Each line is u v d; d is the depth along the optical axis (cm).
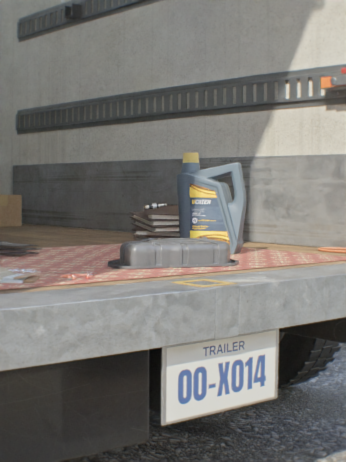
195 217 230.5
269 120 272.7
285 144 267.4
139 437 170.0
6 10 418.2
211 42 293.9
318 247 257.7
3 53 421.2
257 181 277.7
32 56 396.2
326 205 254.2
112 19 342.1
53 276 170.2
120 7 336.7
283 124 267.8
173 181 312.9
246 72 280.4
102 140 350.1
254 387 166.8
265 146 274.6
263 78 273.7
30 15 396.7
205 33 296.3
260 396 168.1
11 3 413.7
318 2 253.6
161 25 316.3
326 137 253.6
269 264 199.4
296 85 261.0
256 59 276.4
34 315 129.6
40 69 390.3
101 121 349.8
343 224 249.1
